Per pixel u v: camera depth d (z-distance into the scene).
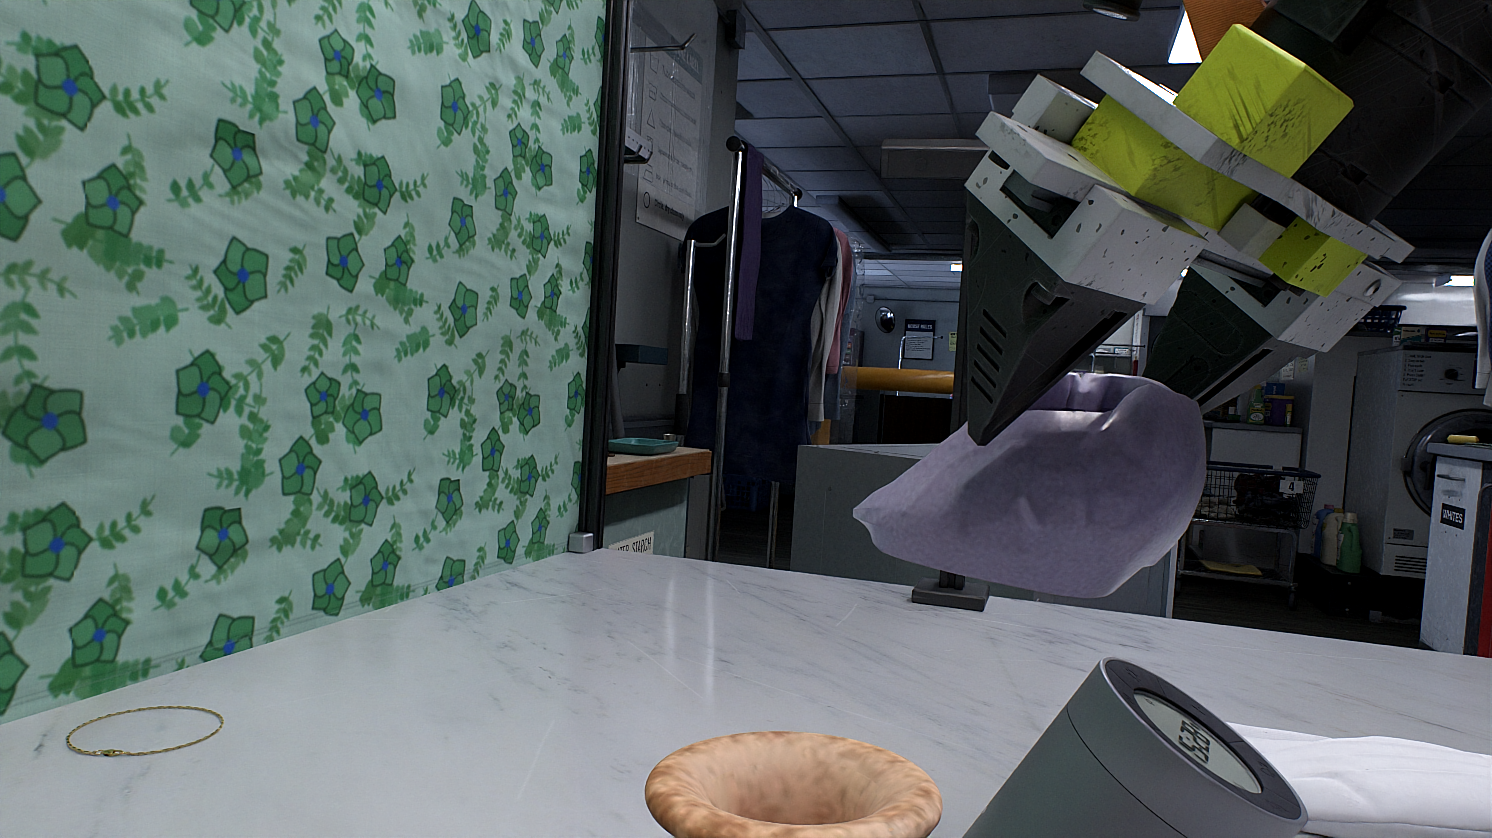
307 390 0.608
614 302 0.966
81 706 0.472
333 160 0.615
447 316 0.740
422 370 0.716
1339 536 4.826
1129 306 0.247
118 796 0.380
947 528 0.286
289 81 0.577
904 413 10.665
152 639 0.516
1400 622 4.636
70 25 0.451
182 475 0.526
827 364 3.013
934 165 0.814
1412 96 0.227
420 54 0.688
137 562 0.504
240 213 0.550
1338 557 4.815
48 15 0.441
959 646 0.684
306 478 0.613
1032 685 0.601
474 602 0.725
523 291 0.840
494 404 0.810
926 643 0.686
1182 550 4.935
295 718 0.473
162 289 0.506
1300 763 0.441
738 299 2.674
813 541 1.777
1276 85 0.201
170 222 0.508
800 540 1.799
